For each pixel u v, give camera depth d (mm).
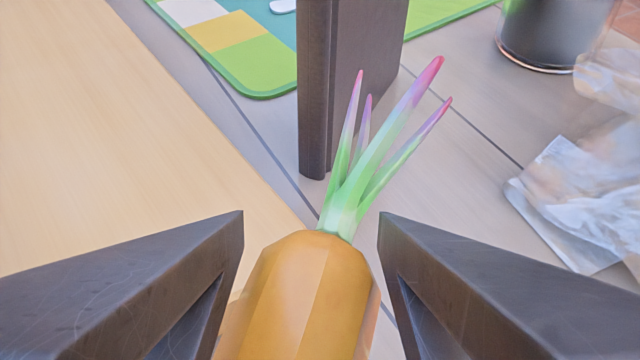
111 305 58
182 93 284
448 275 74
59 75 293
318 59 216
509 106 317
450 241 90
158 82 290
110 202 229
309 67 220
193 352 88
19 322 52
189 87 322
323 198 262
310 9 201
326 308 101
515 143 294
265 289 105
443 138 295
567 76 341
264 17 378
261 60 340
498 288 65
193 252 83
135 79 292
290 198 261
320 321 100
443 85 331
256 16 379
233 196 233
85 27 329
